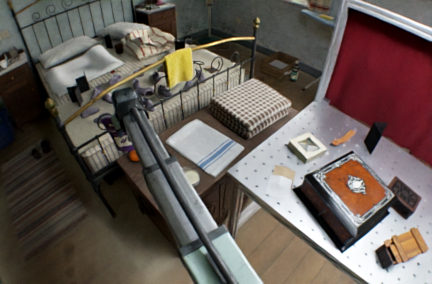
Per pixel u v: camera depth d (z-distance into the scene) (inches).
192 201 17.56
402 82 35.33
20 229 54.88
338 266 28.32
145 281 49.54
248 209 54.23
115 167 54.17
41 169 71.19
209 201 47.69
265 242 57.16
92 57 76.55
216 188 46.35
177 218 16.61
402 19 28.68
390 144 41.70
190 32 141.94
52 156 75.56
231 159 47.21
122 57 79.65
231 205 43.97
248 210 54.47
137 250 54.89
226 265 13.47
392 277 24.23
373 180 30.11
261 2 113.86
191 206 17.30
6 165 71.51
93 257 52.50
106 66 71.81
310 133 41.19
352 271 25.85
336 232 28.34
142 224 60.04
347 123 45.84
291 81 111.26
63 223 58.08
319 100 49.67
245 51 134.13
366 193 28.50
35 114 85.47
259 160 38.77
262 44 128.90
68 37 91.05
